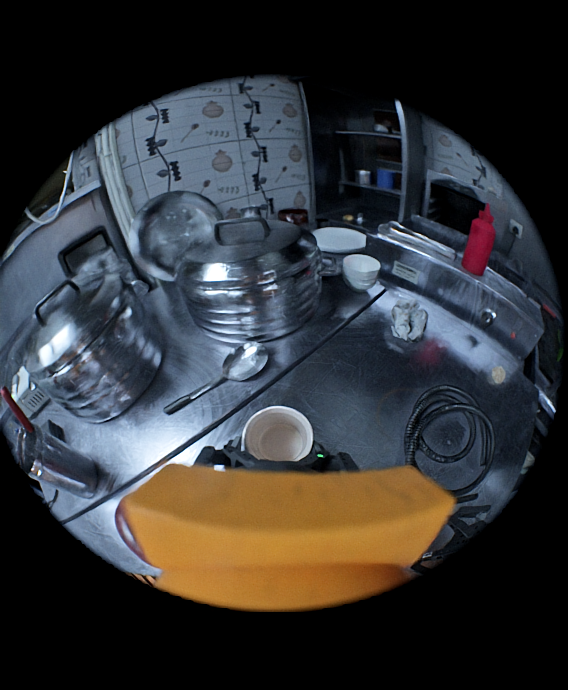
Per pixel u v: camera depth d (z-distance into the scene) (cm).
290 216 83.8
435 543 17.5
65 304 32.4
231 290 40.7
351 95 53.5
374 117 65.9
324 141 76.1
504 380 35.3
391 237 57.8
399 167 87.4
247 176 73.4
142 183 50.7
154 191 55.5
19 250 54.2
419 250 51.7
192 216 68.7
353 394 40.3
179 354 51.3
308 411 39.1
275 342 50.9
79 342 28.7
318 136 72.2
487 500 19.1
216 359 49.2
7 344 68.9
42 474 16.5
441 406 33.4
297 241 43.1
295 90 47.0
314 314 55.9
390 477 6.5
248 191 78.5
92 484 27.7
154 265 66.1
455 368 40.5
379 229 58.8
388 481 6.2
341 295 60.3
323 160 84.3
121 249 112.8
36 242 63.0
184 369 48.1
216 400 42.3
